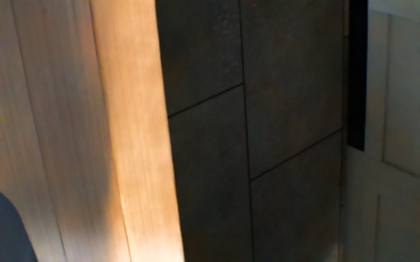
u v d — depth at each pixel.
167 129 0.437
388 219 2.150
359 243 2.372
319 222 2.290
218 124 1.813
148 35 0.402
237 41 1.759
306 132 2.078
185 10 1.612
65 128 0.384
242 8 1.733
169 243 0.472
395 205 2.104
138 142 0.424
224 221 1.958
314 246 2.319
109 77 0.393
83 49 0.375
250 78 1.837
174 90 1.672
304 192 2.174
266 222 2.092
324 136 2.147
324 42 1.996
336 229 2.379
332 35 2.011
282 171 2.061
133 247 0.450
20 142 0.367
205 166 1.832
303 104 2.024
